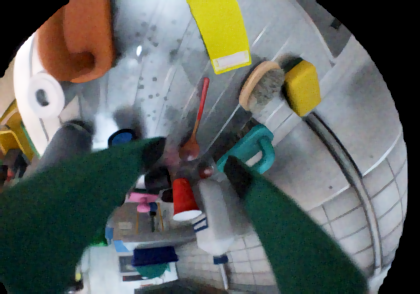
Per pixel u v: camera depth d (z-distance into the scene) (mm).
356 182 129
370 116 83
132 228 1806
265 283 316
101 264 1787
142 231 1849
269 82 134
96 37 55
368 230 99
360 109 103
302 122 246
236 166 56
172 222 1184
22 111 81
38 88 60
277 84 137
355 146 133
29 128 112
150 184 295
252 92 164
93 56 70
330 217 194
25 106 80
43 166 98
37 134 131
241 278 412
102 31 52
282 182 306
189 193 352
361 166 123
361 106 98
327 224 197
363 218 117
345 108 137
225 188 520
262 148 222
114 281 1723
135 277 1649
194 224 406
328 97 169
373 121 79
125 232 1727
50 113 93
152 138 54
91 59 68
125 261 1740
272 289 287
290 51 111
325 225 202
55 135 125
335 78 128
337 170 175
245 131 256
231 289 404
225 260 324
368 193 113
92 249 1851
